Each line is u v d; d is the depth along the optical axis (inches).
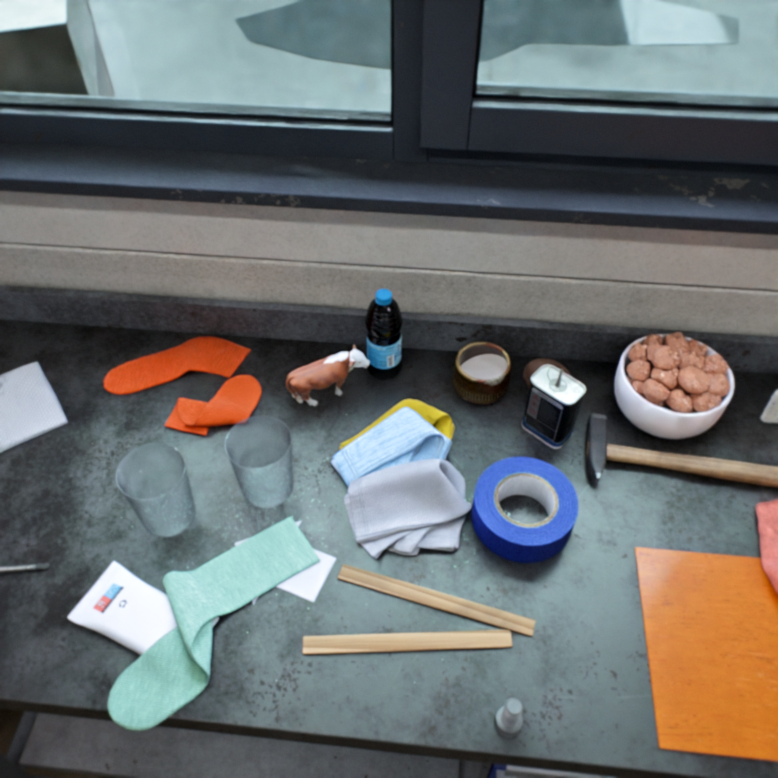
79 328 52.18
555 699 35.83
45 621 38.58
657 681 36.18
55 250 48.75
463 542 41.24
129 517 42.46
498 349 47.50
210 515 42.49
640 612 38.56
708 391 43.37
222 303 49.63
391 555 40.78
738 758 34.08
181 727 36.36
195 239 46.80
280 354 50.40
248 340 51.27
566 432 44.33
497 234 44.08
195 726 35.99
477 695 35.98
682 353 44.84
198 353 50.29
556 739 34.68
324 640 37.63
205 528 41.96
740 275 44.45
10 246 48.94
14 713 69.99
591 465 43.32
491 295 47.67
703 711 35.27
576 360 49.78
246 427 46.48
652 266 44.63
